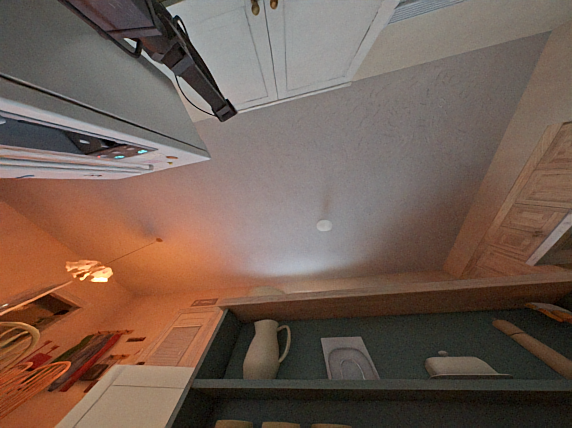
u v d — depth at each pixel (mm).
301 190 2105
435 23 990
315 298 575
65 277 2795
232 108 523
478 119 1597
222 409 436
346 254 2756
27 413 1795
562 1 997
